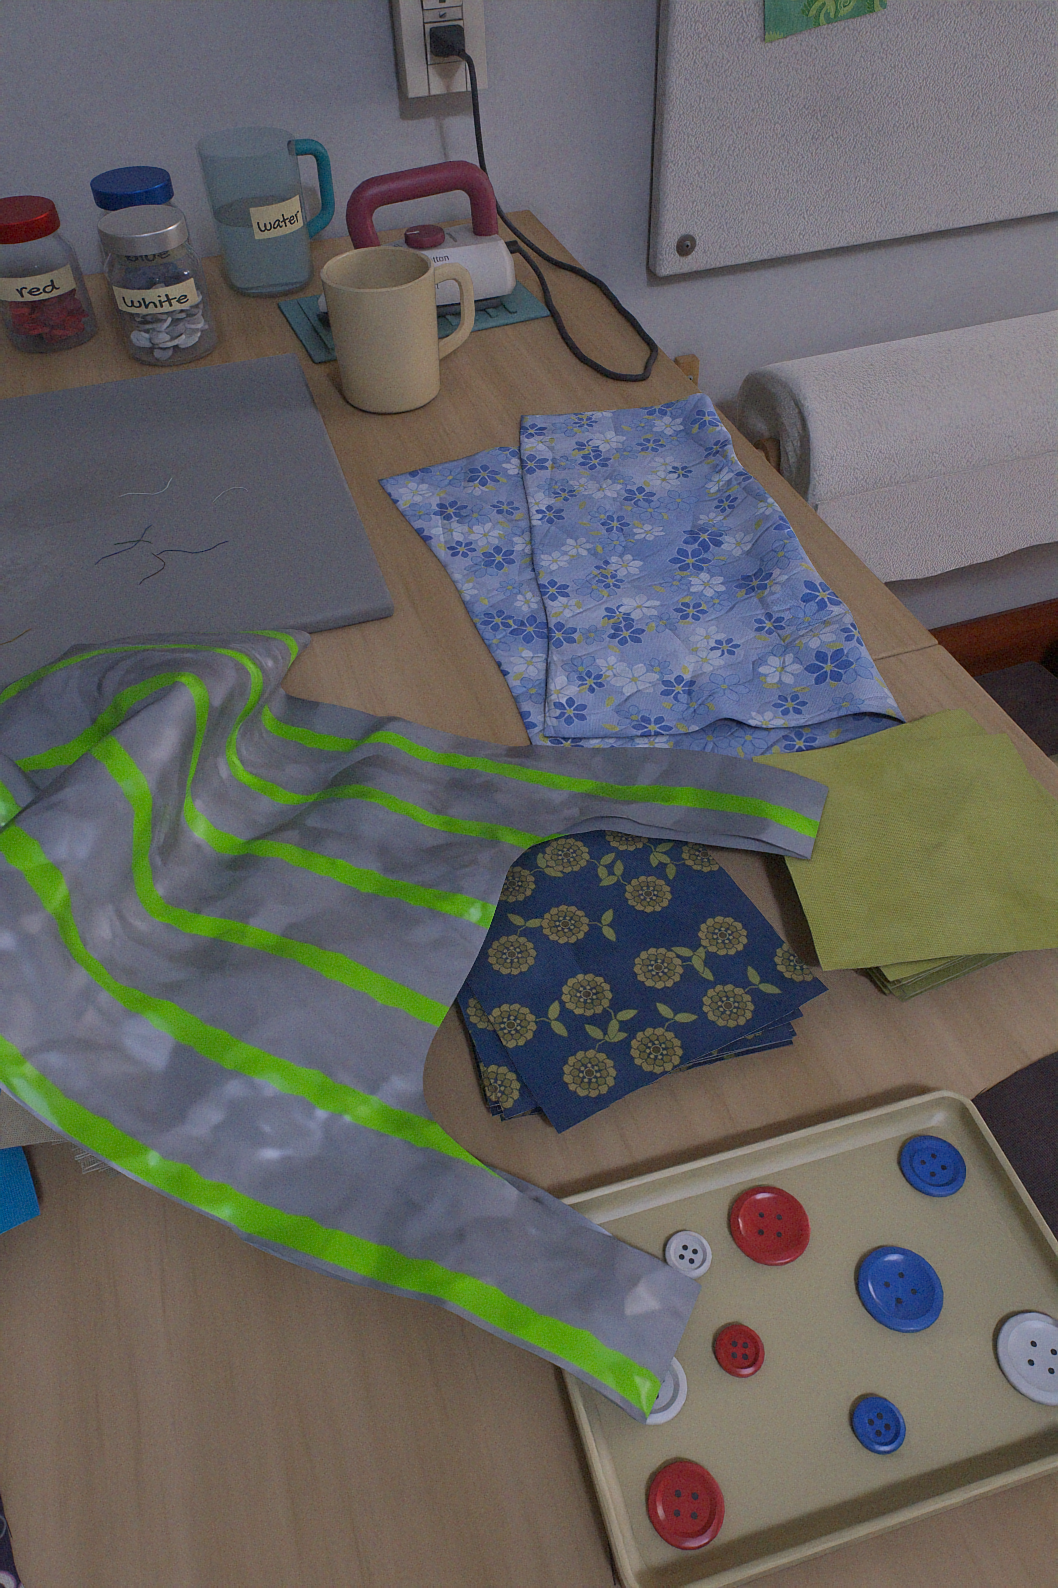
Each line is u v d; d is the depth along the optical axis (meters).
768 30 1.040
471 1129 0.430
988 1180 0.405
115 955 0.433
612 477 0.745
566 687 0.602
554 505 0.727
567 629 0.637
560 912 0.483
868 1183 0.407
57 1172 0.422
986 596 1.727
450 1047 0.455
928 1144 0.413
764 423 1.221
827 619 0.626
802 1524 0.335
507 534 0.708
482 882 0.480
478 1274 0.364
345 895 0.477
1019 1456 0.345
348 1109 0.411
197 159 0.991
